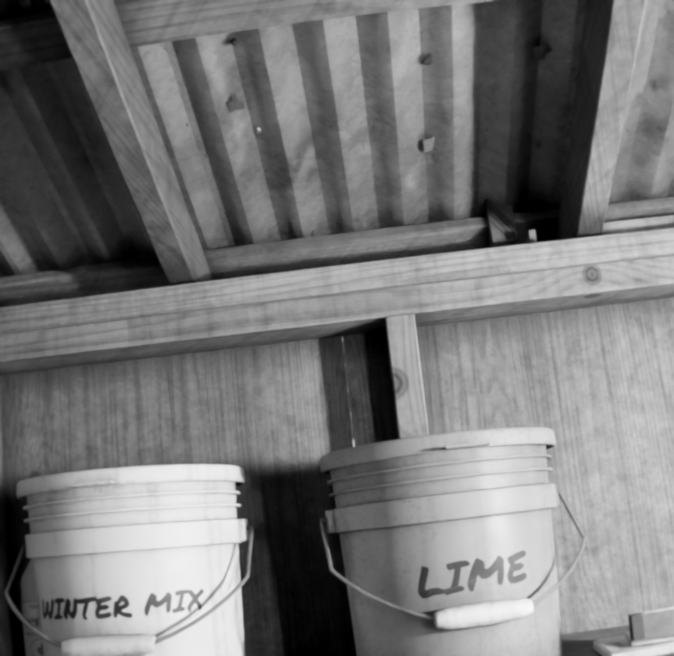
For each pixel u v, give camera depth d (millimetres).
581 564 1200
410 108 1207
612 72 1009
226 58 1118
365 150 1278
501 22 1088
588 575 1196
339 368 1280
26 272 1433
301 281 1217
